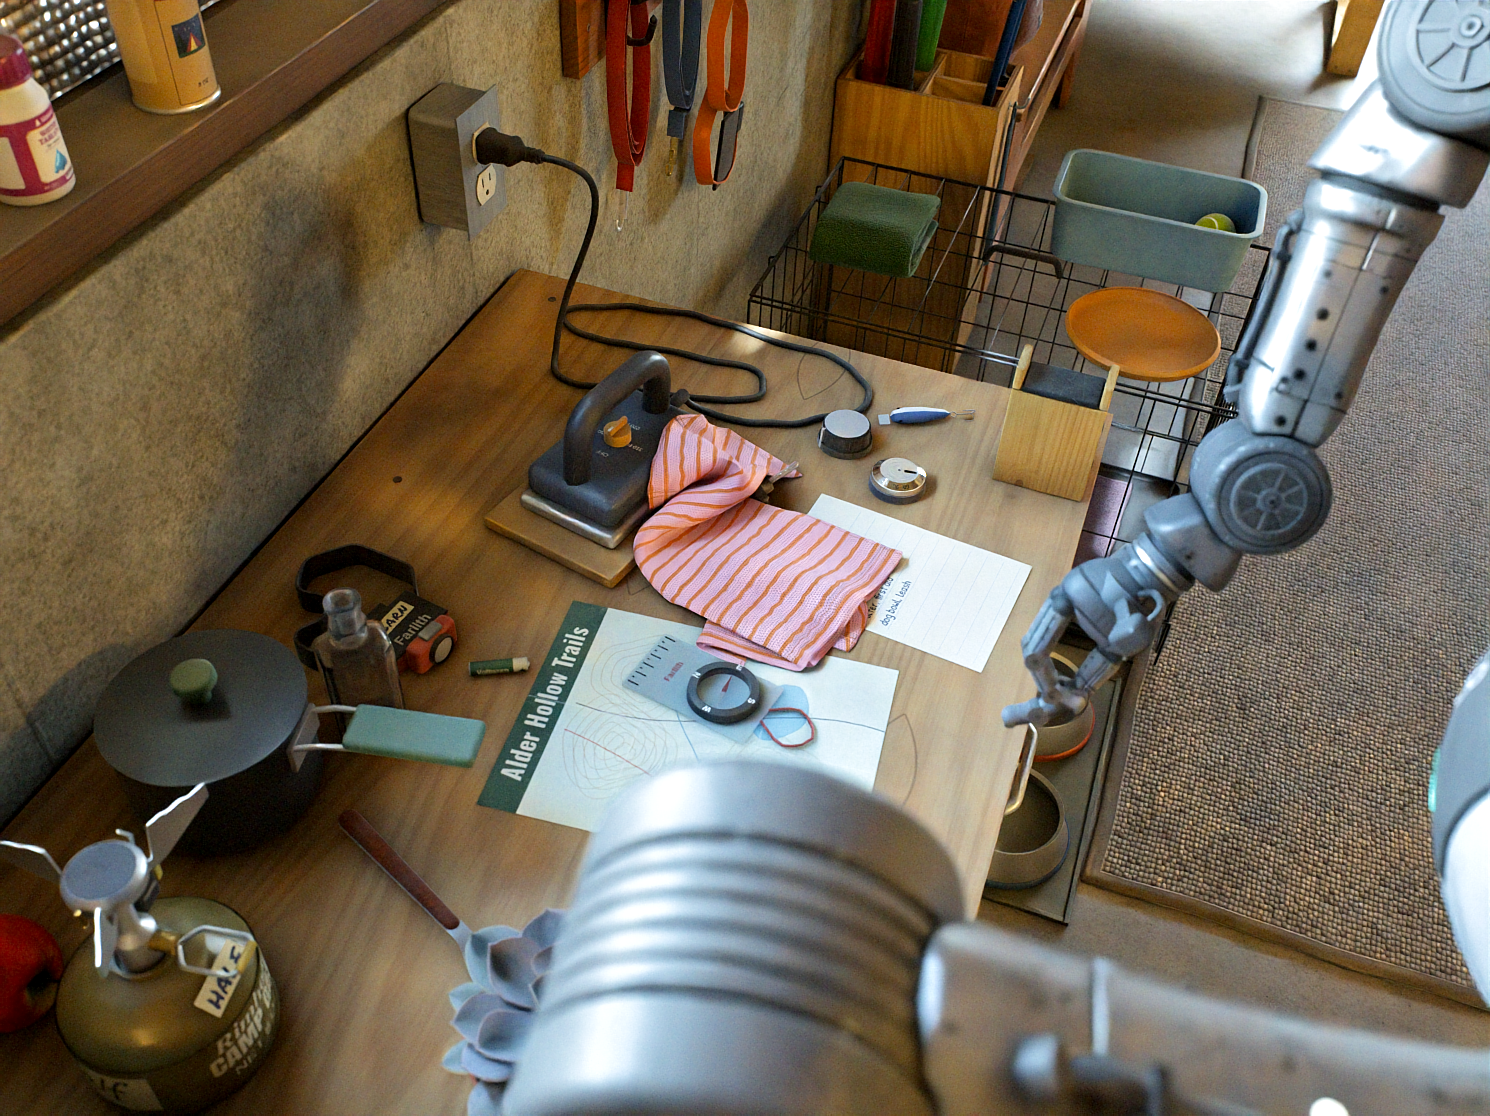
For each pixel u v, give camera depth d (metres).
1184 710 2.157
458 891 0.874
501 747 0.958
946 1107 0.244
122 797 0.914
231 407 1.011
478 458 1.181
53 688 0.909
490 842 0.902
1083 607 0.708
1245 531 0.669
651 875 0.259
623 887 0.261
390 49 1.090
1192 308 2.006
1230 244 2.010
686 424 1.133
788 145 2.265
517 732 0.968
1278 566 2.408
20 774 0.901
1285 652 2.258
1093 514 2.467
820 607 1.049
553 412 1.232
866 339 2.783
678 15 1.505
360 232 1.112
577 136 1.462
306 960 0.835
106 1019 0.718
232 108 0.939
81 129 0.896
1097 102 3.720
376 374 1.198
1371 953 1.860
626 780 0.942
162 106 0.912
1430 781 2.078
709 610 1.041
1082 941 1.860
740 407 1.250
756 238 2.234
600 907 0.264
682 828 0.265
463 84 1.204
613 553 1.087
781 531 1.106
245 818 0.861
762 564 1.069
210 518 1.024
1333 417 0.655
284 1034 0.800
